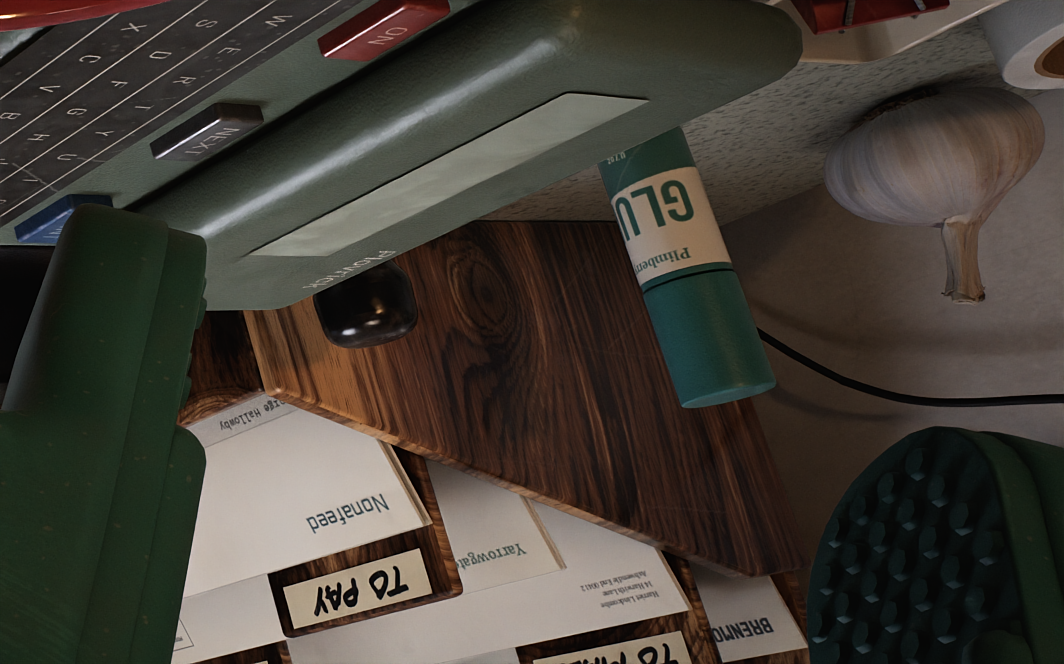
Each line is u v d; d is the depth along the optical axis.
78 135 0.343
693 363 0.471
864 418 0.666
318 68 0.334
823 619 0.153
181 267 0.133
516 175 0.370
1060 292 0.607
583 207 0.626
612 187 0.493
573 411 0.602
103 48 0.303
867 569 0.150
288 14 0.304
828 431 0.678
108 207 0.138
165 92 0.329
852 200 0.570
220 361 0.560
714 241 0.479
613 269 0.642
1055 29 0.450
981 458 0.139
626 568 0.622
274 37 0.313
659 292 0.479
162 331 0.128
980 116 0.541
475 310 0.596
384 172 0.349
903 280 0.652
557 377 0.604
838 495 0.675
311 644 0.758
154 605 0.114
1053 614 0.128
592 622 0.640
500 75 0.312
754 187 0.646
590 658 0.645
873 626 0.146
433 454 0.563
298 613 0.613
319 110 0.344
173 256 0.134
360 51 0.319
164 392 0.125
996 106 0.542
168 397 0.125
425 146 0.338
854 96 0.555
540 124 0.337
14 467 0.117
